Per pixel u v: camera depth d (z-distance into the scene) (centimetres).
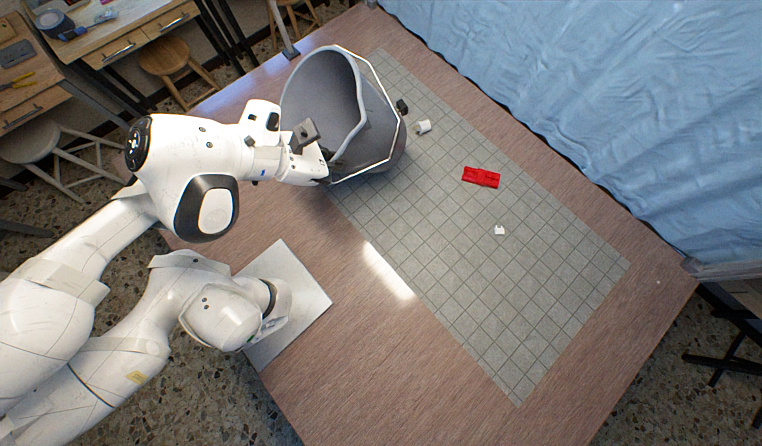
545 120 107.5
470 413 83.9
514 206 104.5
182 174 36.8
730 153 72.0
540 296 94.6
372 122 65.8
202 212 39.0
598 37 77.4
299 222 101.4
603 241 100.9
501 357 88.7
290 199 104.1
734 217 80.6
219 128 39.8
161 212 38.6
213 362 159.1
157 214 40.6
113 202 42.2
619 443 150.3
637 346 90.4
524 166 109.9
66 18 128.9
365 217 102.3
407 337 90.1
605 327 92.0
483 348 89.4
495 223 102.4
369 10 134.6
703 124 72.4
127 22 134.0
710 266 93.1
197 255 60.9
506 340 90.2
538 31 88.4
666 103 75.6
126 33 138.1
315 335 89.9
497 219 102.9
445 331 90.9
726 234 85.3
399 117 79.0
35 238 179.3
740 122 67.3
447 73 123.5
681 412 155.2
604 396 85.9
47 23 129.7
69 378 42.1
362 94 61.8
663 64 70.6
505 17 93.6
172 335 163.1
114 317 165.6
